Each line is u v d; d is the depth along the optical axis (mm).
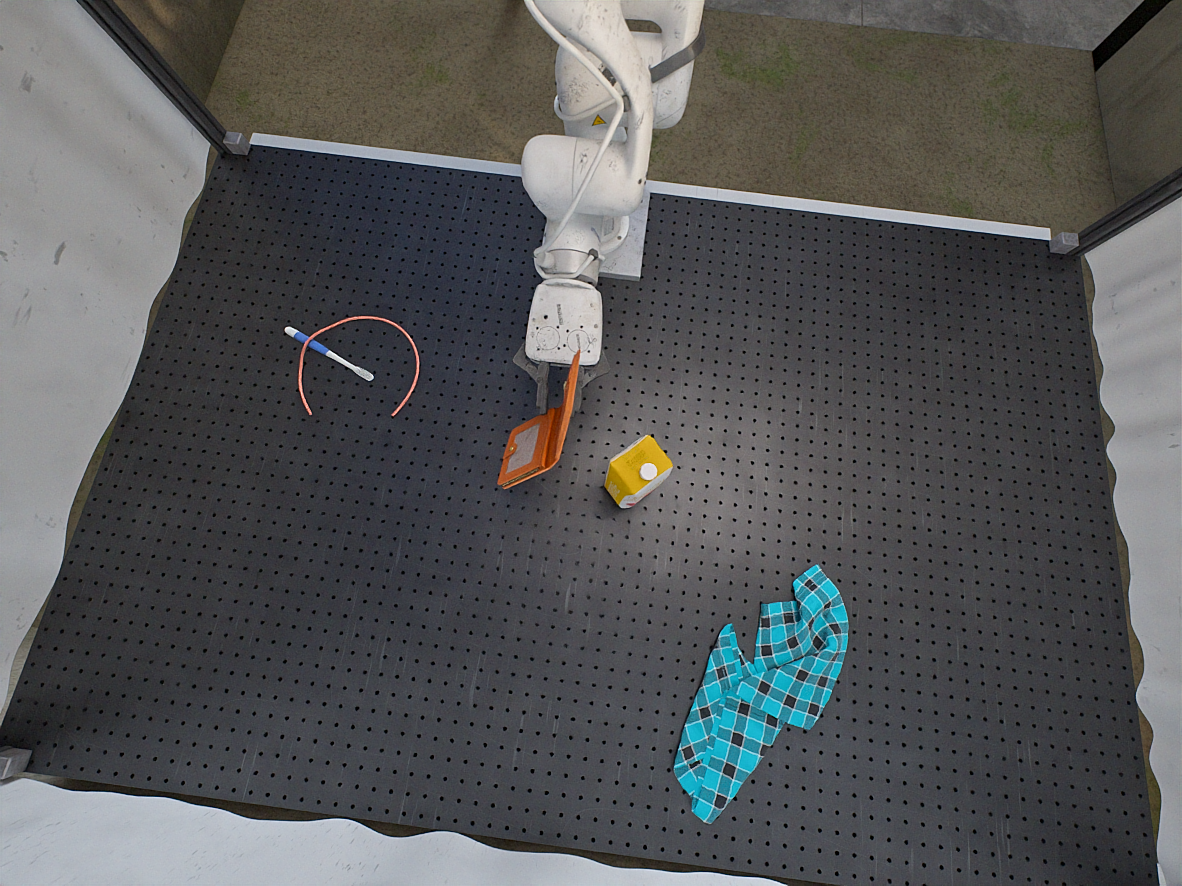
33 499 676
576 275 562
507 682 679
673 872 692
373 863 580
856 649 697
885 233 863
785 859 635
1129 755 671
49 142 631
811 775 658
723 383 790
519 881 576
